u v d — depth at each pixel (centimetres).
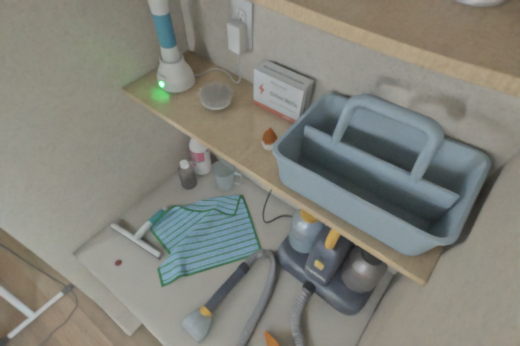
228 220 120.6
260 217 121.9
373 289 100.1
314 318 100.7
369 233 65.4
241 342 93.8
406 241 59.4
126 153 108.0
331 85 79.3
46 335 182.2
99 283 134.1
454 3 41.9
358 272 101.5
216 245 114.3
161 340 96.7
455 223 56.7
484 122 63.8
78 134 91.2
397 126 71.6
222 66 101.2
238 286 106.0
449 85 63.3
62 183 95.5
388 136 74.1
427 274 61.9
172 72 89.7
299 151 77.5
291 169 65.7
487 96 60.9
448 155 69.0
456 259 53.1
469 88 61.7
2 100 74.1
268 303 103.0
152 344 178.7
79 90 85.2
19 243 213.7
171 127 118.6
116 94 93.9
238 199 125.5
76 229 108.8
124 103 97.4
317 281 98.2
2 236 216.7
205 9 91.2
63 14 74.6
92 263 110.6
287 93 80.6
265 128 85.2
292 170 65.8
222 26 90.8
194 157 125.6
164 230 117.7
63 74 80.5
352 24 39.5
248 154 79.5
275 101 85.0
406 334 54.1
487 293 35.4
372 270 102.0
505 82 33.9
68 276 118.0
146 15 89.5
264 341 96.7
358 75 73.3
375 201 71.1
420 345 44.8
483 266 40.9
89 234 114.6
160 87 94.5
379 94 72.9
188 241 113.3
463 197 62.0
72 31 77.5
